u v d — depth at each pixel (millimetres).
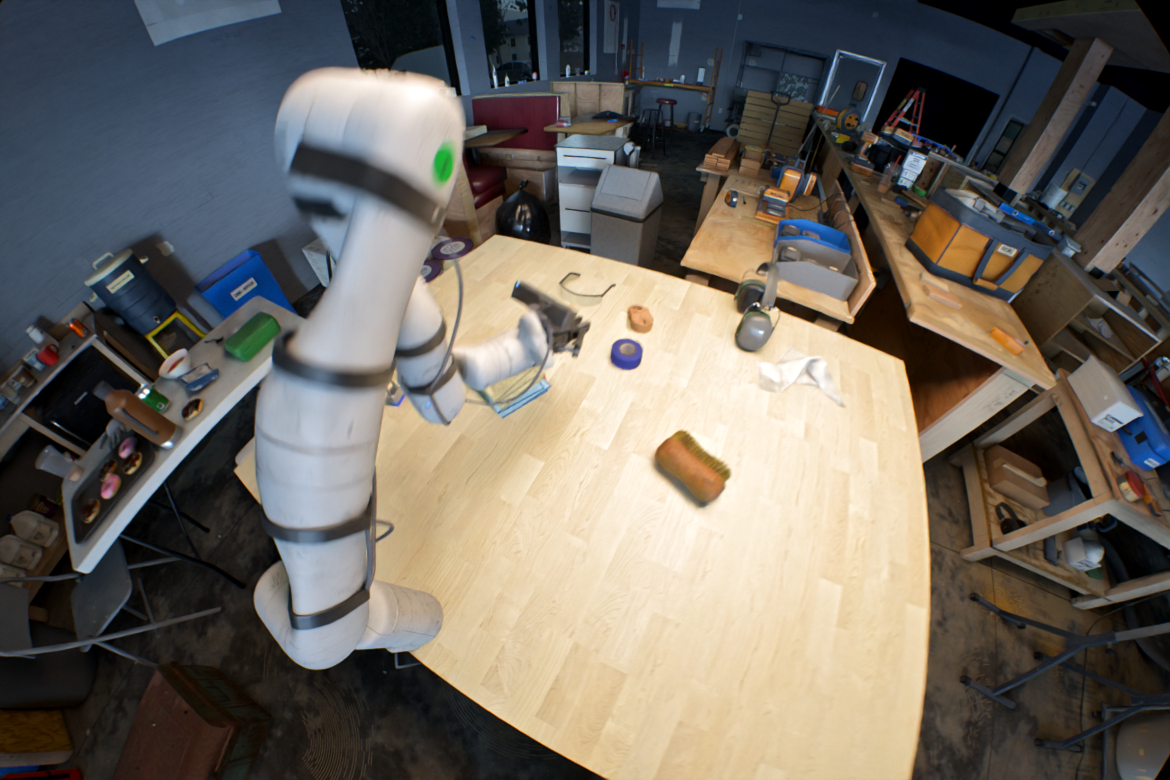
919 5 2785
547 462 685
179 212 1465
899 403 741
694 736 389
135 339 1478
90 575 731
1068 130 2453
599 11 4102
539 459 690
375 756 841
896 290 1497
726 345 876
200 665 887
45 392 962
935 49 3138
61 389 962
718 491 580
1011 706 671
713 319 942
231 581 1112
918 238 939
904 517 561
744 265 1136
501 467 680
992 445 1195
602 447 702
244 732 725
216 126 1417
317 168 137
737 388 786
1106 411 590
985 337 701
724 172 1974
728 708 409
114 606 685
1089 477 613
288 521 192
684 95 6083
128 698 768
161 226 1399
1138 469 502
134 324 1294
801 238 1130
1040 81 2326
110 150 955
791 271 1043
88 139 827
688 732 393
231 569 1215
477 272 1125
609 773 365
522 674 457
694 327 921
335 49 1781
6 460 834
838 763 331
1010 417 1072
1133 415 516
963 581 1053
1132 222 789
